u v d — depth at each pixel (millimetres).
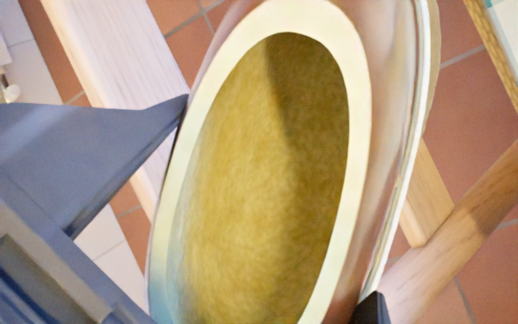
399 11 162
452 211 544
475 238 532
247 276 231
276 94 230
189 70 1461
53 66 1667
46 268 99
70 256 101
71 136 122
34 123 116
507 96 1141
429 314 1337
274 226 239
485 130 1177
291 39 219
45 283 102
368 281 197
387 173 163
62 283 100
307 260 234
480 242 542
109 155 128
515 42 358
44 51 1669
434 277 491
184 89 418
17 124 112
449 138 1215
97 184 119
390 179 168
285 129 238
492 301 1261
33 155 110
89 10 387
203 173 200
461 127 1198
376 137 153
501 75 672
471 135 1193
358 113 150
